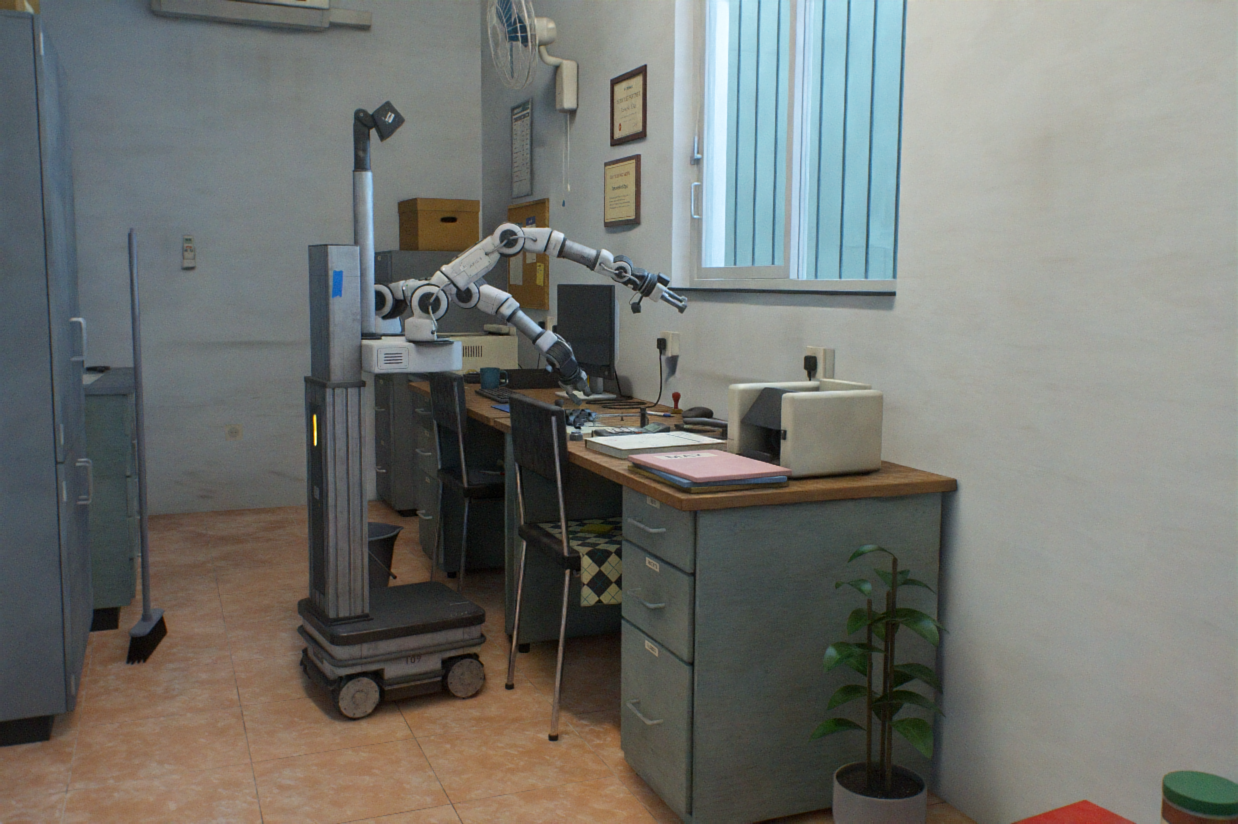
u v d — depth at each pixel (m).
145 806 2.573
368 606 3.137
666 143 3.922
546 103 5.100
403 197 6.005
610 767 2.786
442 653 3.177
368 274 3.128
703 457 2.573
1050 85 2.243
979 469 2.474
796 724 2.463
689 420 3.110
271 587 4.384
